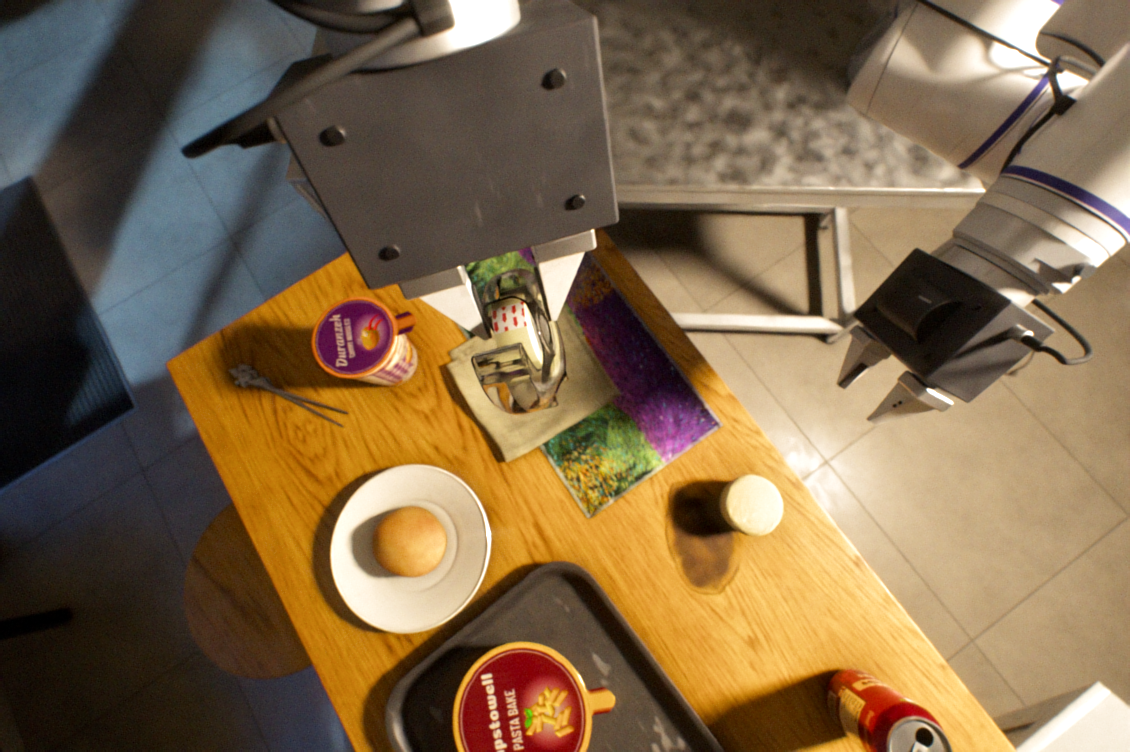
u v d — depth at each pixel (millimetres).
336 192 194
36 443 1661
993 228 390
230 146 1906
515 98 187
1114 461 1487
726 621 573
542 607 583
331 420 650
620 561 594
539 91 187
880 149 846
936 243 1674
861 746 472
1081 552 1434
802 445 1542
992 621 1404
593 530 604
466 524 602
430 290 245
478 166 200
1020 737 822
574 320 666
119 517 1594
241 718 1440
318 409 656
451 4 160
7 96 2015
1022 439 1514
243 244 1803
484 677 521
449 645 561
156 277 1789
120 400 1682
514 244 226
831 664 558
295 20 2034
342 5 154
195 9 2074
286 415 656
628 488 612
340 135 180
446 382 656
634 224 1745
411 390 656
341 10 155
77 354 1730
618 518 605
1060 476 1484
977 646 1391
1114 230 357
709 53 909
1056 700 880
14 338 1756
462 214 211
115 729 1450
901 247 1677
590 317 666
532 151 201
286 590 605
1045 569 1428
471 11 164
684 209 1633
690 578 585
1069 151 359
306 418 654
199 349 684
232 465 644
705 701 555
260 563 900
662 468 617
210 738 1432
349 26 154
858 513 1488
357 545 603
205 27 2049
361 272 218
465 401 649
